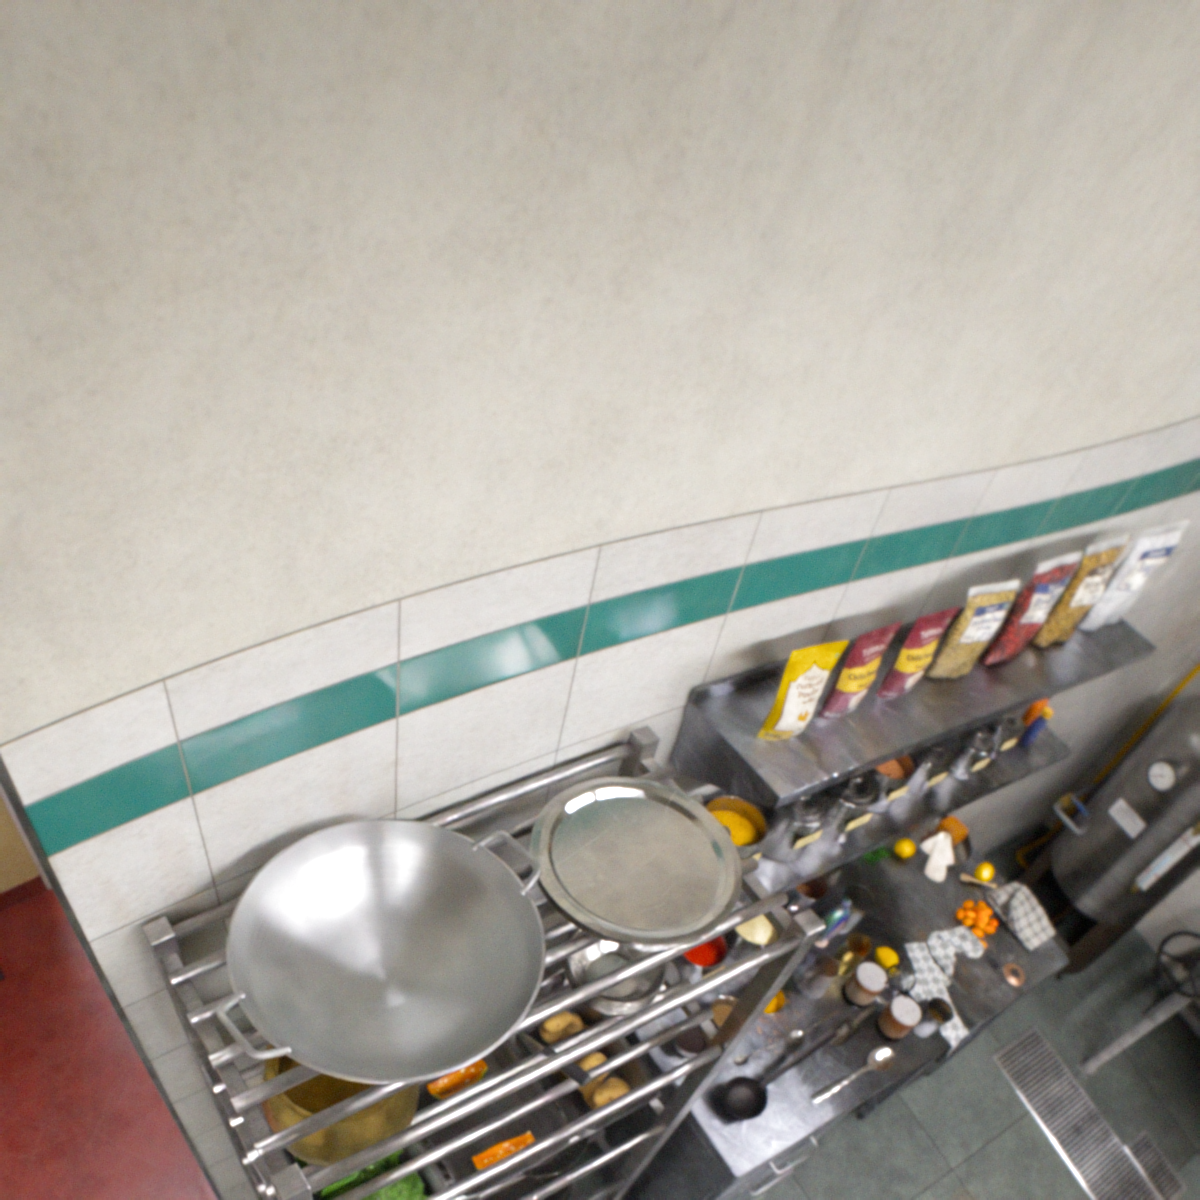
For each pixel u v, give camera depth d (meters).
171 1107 1.846
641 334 0.831
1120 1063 3.197
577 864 1.352
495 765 1.424
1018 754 2.000
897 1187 2.971
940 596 1.578
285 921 1.256
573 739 1.461
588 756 1.525
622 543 1.112
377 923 1.301
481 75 0.569
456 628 1.122
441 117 0.580
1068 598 1.529
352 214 0.615
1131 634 1.706
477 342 0.770
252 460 0.788
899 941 2.359
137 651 0.926
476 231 0.667
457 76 0.563
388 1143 1.186
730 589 1.294
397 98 0.559
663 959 1.313
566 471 0.970
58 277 0.563
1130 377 1.241
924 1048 2.227
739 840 1.706
